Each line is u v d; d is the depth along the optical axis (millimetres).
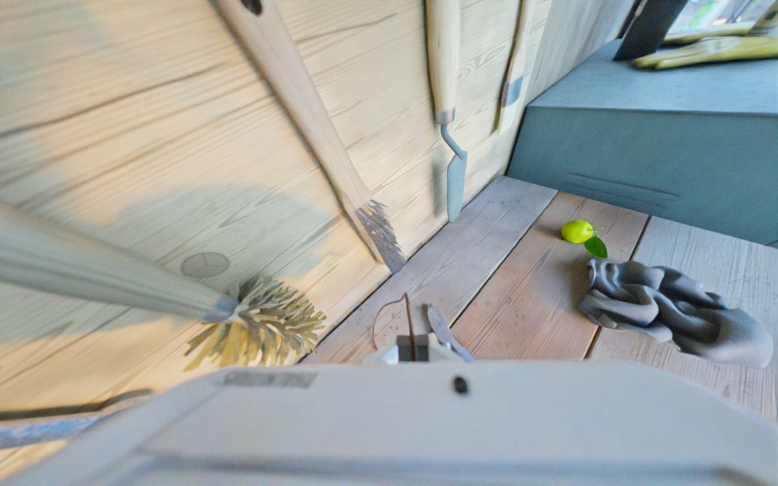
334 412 55
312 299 233
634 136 328
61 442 130
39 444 123
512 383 63
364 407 56
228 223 132
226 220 131
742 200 291
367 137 172
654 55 406
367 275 292
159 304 96
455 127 255
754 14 2480
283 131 127
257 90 109
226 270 147
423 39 162
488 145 351
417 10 146
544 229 374
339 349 310
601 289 272
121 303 87
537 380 63
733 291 249
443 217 377
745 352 184
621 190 389
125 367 134
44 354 104
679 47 433
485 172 408
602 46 593
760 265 260
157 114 90
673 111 281
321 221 184
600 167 389
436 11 140
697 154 293
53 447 129
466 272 351
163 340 142
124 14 74
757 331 184
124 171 92
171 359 153
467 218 440
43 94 71
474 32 195
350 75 138
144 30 78
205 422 54
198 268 134
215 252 136
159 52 83
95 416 125
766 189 270
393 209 253
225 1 78
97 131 82
